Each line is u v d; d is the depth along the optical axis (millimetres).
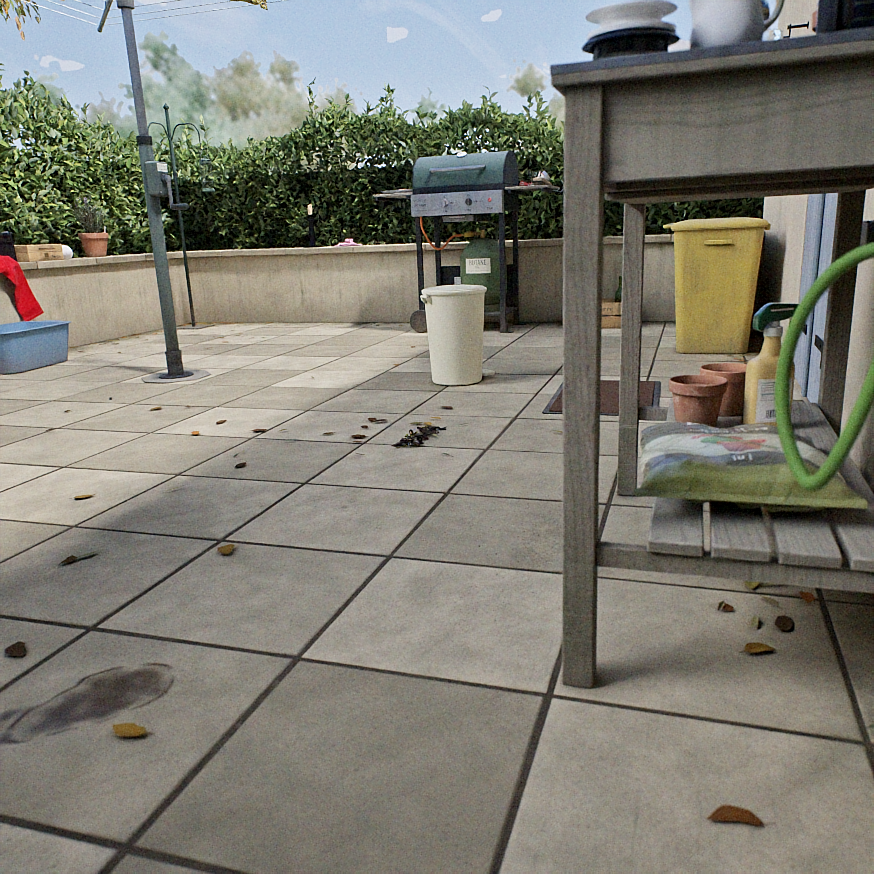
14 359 4098
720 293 3735
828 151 879
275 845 877
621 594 1425
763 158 900
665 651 1232
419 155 5731
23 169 5182
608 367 3612
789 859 832
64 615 1435
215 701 1151
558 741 1031
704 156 918
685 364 3613
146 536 1801
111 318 5370
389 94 5911
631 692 1129
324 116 6071
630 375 1845
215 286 6085
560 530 1731
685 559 1054
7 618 1440
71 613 1442
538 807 917
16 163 5258
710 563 1045
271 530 1803
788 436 838
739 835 865
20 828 924
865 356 1862
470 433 2567
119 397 3393
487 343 4508
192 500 2032
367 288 5697
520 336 4742
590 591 1099
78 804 956
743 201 5217
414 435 2563
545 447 2375
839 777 948
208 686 1190
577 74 919
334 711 1115
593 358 1011
